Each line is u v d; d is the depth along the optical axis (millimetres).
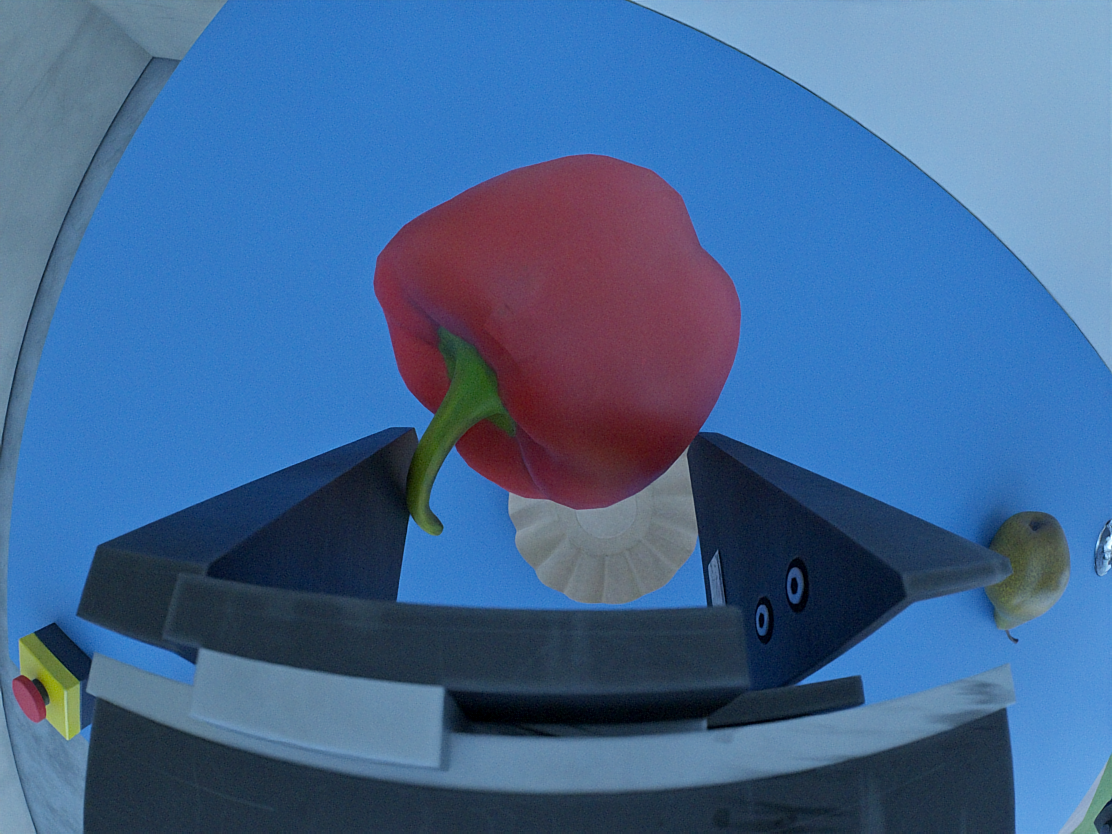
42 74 656
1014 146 217
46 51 619
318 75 300
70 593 308
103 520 306
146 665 310
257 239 303
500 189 99
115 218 300
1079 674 322
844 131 305
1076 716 324
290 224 303
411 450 139
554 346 95
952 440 311
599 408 97
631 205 103
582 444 100
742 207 306
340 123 301
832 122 304
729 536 110
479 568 310
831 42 246
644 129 304
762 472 96
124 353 303
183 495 307
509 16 300
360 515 99
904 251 307
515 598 311
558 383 96
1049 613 318
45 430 304
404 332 134
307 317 305
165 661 310
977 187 278
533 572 310
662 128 304
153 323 303
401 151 302
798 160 305
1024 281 309
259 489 79
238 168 301
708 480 127
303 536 74
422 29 300
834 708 58
